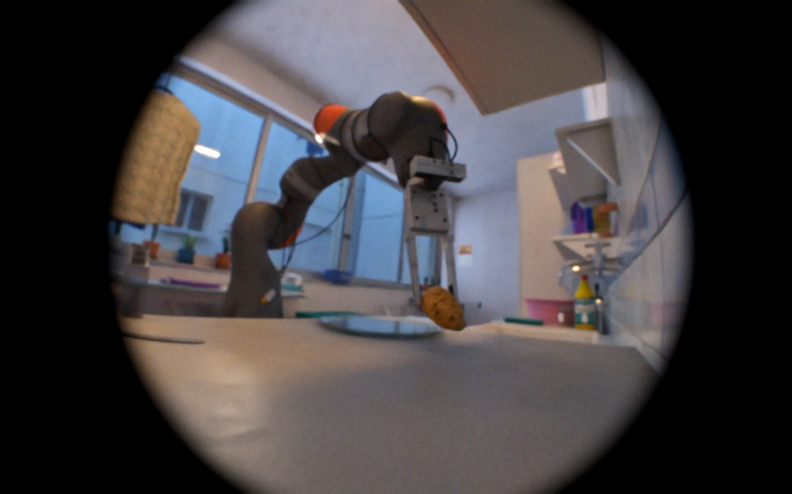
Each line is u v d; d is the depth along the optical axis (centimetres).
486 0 36.8
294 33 154.7
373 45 164.0
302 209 87.1
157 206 96.2
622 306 57.8
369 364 24.4
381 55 172.1
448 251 42.3
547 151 270.0
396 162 47.4
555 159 140.5
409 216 42.6
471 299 380.6
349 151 68.4
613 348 37.7
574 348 38.2
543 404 16.4
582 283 117.7
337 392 16.9
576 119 213.2
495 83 55.2
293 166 80.6
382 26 149.2
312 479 8.2
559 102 196.9
